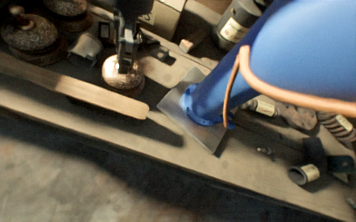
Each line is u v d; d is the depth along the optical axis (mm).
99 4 415
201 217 1072
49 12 341
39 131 966
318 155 419
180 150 339
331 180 452
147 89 373
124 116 292
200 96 313
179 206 1054
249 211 1199
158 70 406
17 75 236
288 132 473
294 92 113
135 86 318
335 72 89
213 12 604
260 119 456
